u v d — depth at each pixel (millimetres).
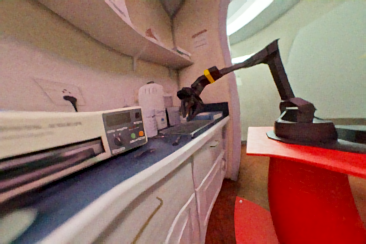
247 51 1760
